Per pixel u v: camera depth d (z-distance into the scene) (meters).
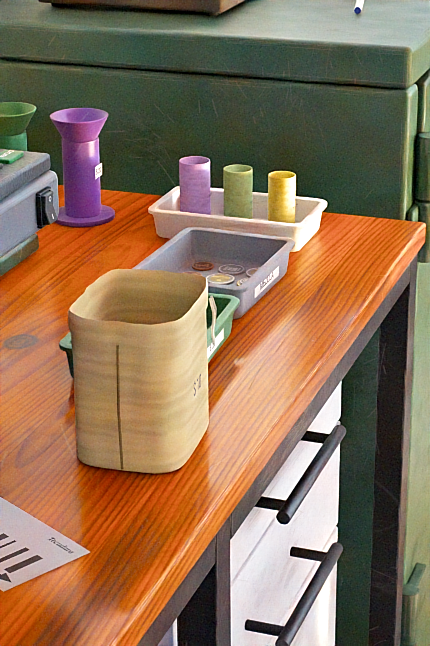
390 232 1.495
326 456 1.322
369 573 1.811
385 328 1.541
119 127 1.715
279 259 1.339
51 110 1.736
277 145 1.658
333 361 1.238
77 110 1.531
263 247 1.390
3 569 0.921
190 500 1.001
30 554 0.937
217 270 1.389
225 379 1.177
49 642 0.851
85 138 1.498
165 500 1.001
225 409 1.128
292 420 1.142
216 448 1.070
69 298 1.338
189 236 1.408
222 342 1.230
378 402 1.574
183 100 1.677
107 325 0.996
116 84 1.697
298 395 1.152
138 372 1.005
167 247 1.365
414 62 1.588
